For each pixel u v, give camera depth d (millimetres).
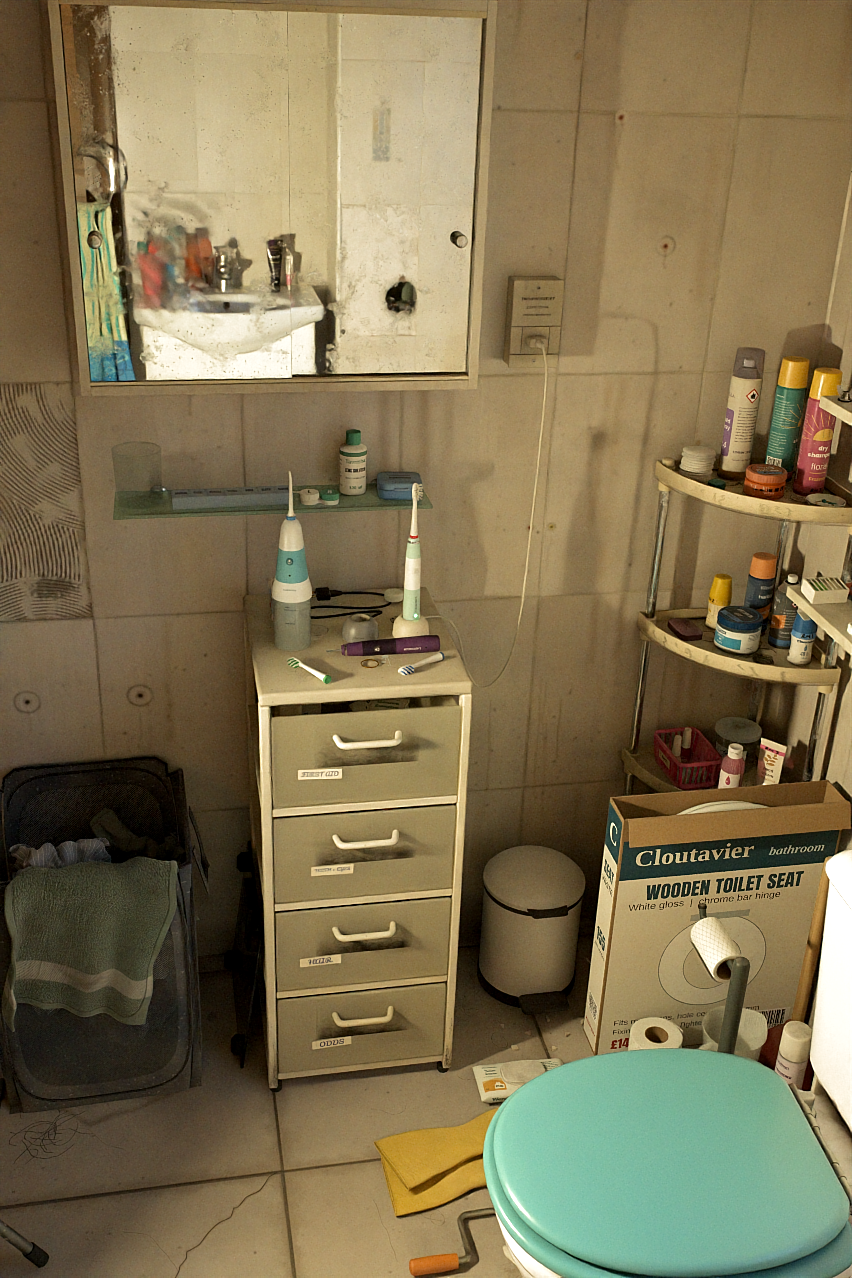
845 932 1684
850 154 2146
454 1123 2256
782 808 2212
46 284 2001
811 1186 1589
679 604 2471
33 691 2301
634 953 2313
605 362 2227
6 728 2323
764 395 2310
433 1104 2294
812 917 2253
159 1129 2223
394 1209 2085
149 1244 2016
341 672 2018
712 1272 1488
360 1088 2323
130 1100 2280
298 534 2004
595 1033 2396
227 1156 2175
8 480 2133
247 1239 2030
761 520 2423
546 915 2397
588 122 2044
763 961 2382
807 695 2417
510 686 2482
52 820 2425
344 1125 2244
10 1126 2219
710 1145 1642
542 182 2073
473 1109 2286
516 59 1983
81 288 1874
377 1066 2323
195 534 2227
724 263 2188
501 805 2603
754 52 2044
